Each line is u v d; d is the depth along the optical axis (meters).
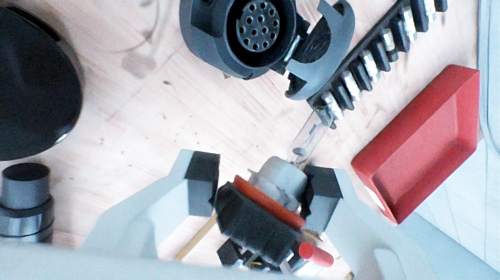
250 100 0.221
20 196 0.150
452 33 0.302
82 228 0.207
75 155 0.178
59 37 0.135
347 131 0.302
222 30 0.141
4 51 0.115
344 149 0.317
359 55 0.245
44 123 0.135
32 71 0.122
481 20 0.303
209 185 0.079
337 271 0.503
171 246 0.263
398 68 0.289
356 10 0.225
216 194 0.097
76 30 0.145
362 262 0.074
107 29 0.152
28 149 0.137
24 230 0.156
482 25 0.307
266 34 0.155
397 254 0.062
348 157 0.330
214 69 0.193
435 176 0.441
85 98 0.164
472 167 0.648
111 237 0.057
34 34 0.116
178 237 0.261
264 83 0.219
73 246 0.212
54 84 0.129
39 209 0.159
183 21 0.158
